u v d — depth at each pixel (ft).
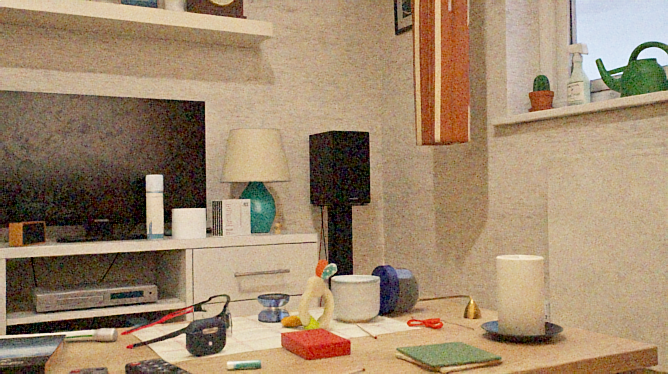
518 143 7.744
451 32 7.394
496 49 8.064
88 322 8.263
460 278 8.683
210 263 7.324
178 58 8.882
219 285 7.366
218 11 8.567
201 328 2.973
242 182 8.748
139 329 3.556
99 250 6.782
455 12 7.398
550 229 6.996
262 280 7.606
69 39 8.248
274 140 8.165
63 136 7.243
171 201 7.776
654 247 5.932
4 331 6.372
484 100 8.257
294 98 9.670
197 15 8.226
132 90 8.588
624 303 6.208
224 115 9.162
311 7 9.840
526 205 7.636
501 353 2.964
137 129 7.615
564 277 6.835
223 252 7.397
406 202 9.763
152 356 3.019
